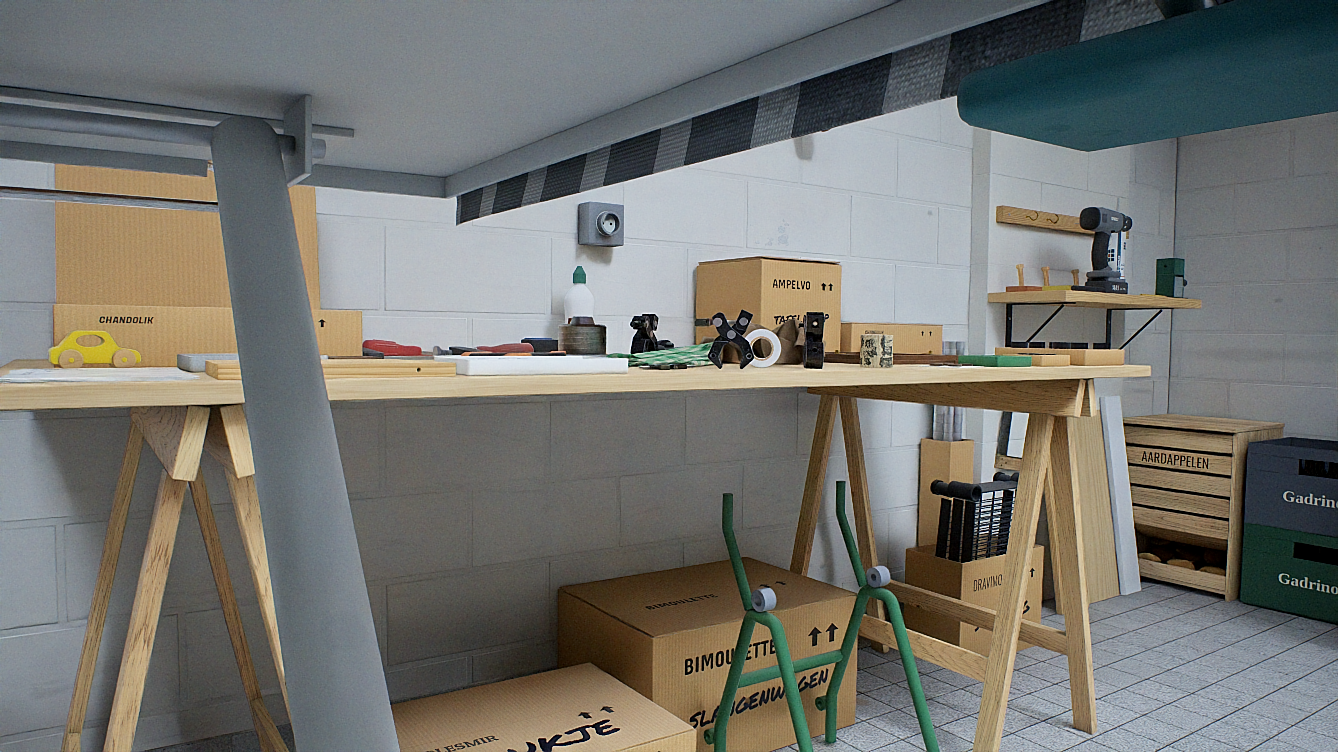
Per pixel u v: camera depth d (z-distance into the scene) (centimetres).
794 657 173.3
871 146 229.8
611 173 38.2
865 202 229.5
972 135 251.8
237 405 83.8
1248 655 224.1
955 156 248.1
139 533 142.8
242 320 28.8
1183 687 203.3
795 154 215.7
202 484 137.1
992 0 21.3
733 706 165.3
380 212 161.8
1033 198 259.0
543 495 182.9
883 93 25.5
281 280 29.7
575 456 186.5
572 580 187.5
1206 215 307.1
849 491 231.4
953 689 202.2
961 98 15.6
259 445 26.5
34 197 58.4
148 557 84.7
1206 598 274.4
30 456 134.1
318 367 28.8
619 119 35.7
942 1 22.5
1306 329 282.2
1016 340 257.7
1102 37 13.5
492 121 38.0
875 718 186.5
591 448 188.5
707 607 171.8
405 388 90.8
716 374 112.6
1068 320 271.8
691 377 110.5
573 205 183.3
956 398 181.7
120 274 128.7
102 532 139.9
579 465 187.1
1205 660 220.7
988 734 161.4
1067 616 177.1
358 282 160.2
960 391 181.2
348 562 25.0
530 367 100.5
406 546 167.5
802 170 217.2
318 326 120.0
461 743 129.7
